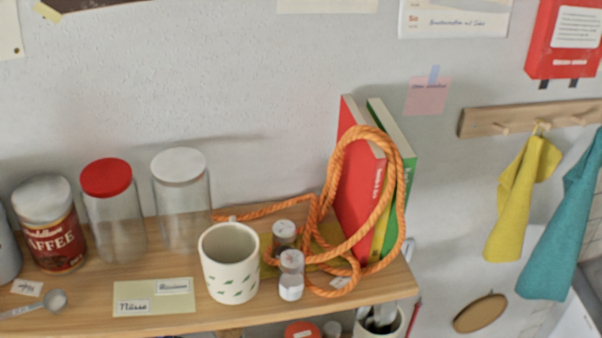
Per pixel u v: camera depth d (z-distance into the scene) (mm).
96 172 782
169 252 870
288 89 839
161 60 760
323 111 878
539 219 1210
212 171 905
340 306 807
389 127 792
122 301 783
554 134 1038
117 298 788
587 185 1075
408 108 910
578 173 1053
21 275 806
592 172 1054
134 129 821
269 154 909
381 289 824
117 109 792
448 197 1076
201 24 740
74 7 676
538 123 955
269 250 859
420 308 1318
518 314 1499
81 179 769
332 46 808
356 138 756
